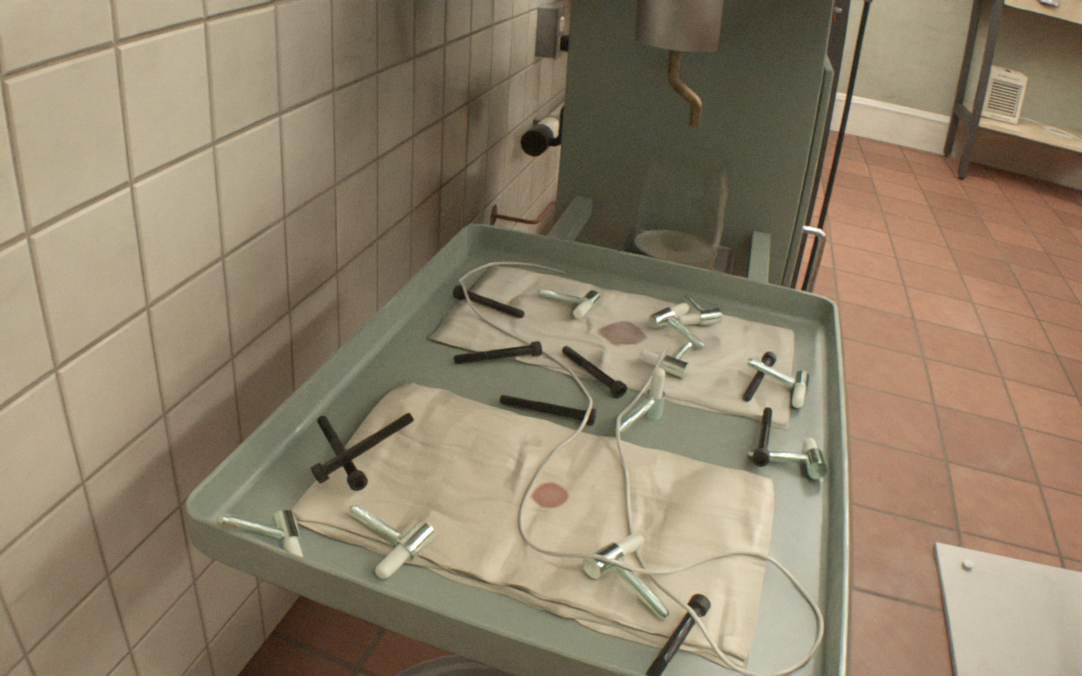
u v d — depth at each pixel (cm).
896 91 309.4
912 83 304.0
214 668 93.0
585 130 101.6
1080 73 260.0
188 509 49.4
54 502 62.4
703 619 43.5
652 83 94.5
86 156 57.5
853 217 236.1
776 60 85.7
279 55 76.9
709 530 49.2
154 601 78.4
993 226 233.9
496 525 51.4
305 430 61.6
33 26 49.8
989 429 136.5
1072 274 200.8
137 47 59.2
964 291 190.2
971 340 167.2
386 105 100.7
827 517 50.4
